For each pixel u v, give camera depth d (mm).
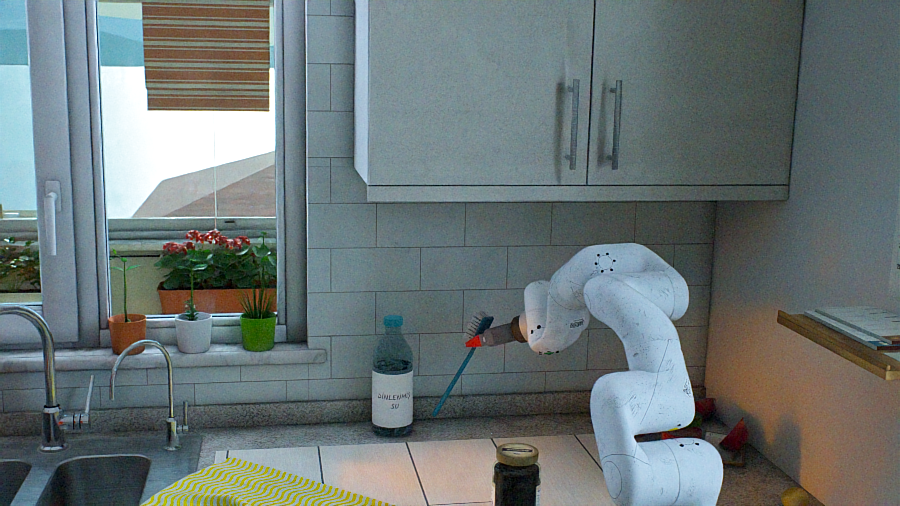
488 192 1939
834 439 1896
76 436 2192
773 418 2126
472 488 1967
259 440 2191
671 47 1948
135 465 2100
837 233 1877
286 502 1886
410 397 2224
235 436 2211
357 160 2120
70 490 2073
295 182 2274
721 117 1992
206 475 1994
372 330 2293
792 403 2048
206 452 2120
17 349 2231
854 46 1815
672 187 2001
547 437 2238
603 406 1494
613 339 2398
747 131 2006
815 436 1962
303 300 2327
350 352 2294
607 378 1511
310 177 2205
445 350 2332
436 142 1904
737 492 1977
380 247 2260
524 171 1944
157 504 1864
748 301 2231
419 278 2289
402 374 2194
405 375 2199
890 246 1717
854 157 1819
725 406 2351
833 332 1590
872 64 1762
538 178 1951
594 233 2340
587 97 1938
